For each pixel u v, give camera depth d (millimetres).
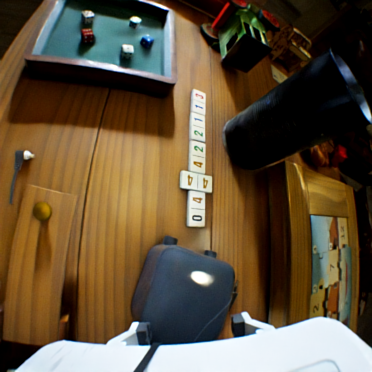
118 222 222
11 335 118
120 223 222
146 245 230
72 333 170
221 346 96
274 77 454
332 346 72
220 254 271
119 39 265
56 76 210
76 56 229
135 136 253
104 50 249
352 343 69
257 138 257
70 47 227
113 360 88
